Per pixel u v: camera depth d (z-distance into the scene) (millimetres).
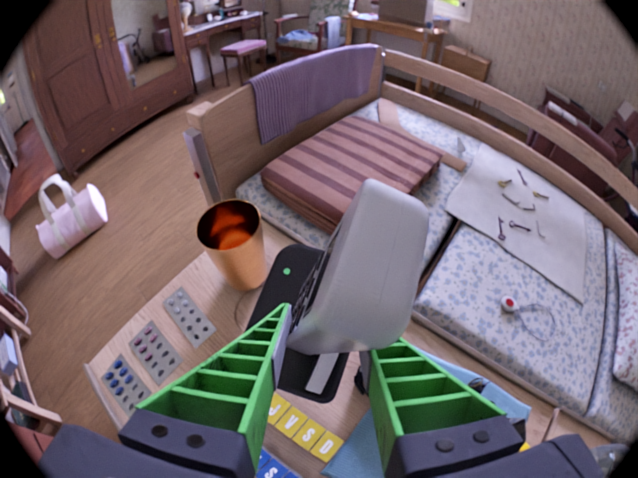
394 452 54
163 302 372
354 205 99
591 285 628
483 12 1708
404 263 84
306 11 2850
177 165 1792
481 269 672
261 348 105
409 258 85
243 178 903
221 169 803
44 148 2356
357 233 84
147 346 328
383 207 90
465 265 681
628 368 380
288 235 445
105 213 1452
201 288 390
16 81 2650
